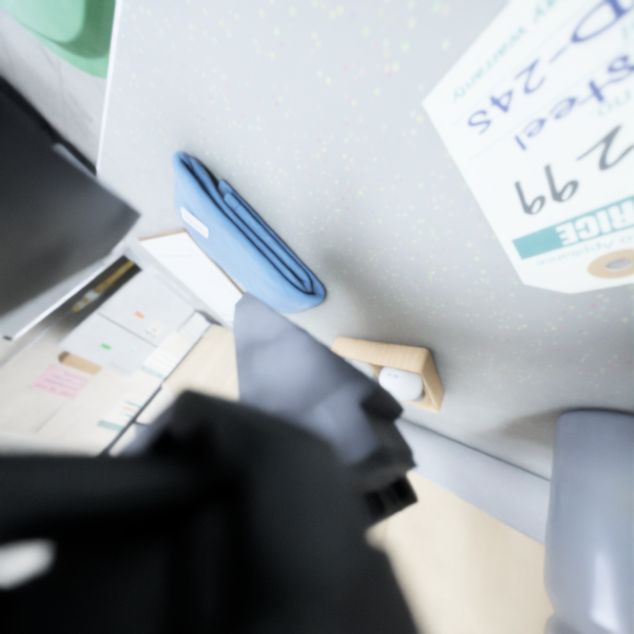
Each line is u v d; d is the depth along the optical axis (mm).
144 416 3440
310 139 113
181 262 371
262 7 84
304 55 89
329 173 123
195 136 149
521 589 299
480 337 165
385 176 109
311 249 182
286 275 195
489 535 340
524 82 68
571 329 124
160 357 3487
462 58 70
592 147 71
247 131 127
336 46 82
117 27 117
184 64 115
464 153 87
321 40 83
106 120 182
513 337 150
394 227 129
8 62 1548
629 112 63
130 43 120
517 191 89
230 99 117
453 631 304
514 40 63
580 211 84
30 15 333
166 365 3569
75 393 2817
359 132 100
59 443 2747
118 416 3190
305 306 220
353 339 276
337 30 79
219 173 165
